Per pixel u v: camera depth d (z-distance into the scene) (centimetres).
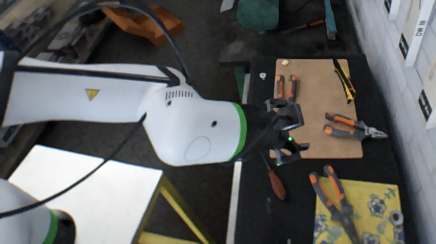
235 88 214.4
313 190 74.4
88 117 45.9
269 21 125.9
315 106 93.7
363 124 86.7
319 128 87.7
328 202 70.2
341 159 80.7
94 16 248.9
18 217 50.2
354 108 93.1
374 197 72.9
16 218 49.7
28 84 39.6
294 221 68.9
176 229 144.8
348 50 132.1
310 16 150.7
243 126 51.2
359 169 78.5
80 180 41.2
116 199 70.8
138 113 50.1
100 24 248.4
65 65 45.7
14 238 47.2
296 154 62.1
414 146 79.7
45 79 41.5
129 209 69.1
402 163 88.6
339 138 85.2
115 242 63.6
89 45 228.6
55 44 215.4
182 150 42.6
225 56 129.2
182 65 54.3
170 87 50.9
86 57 221.9
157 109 46.9
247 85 107.0
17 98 38.3
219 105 51.0
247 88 106.0
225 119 49.1
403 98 87.4
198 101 49.0
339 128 87.7
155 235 132.2
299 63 107.9
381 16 107.0
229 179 164.8
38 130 173.5
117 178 74.8
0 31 151.7
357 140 84.7
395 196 73.0
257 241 65.6
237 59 127.9
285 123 56.1
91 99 45.1
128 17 257.8
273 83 101.2
